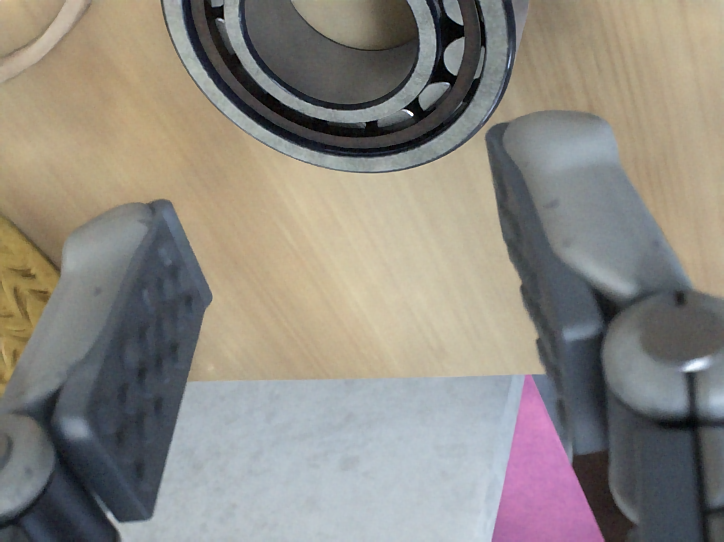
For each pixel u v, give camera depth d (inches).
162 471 3.13
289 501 12.34
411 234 8.69
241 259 9.89
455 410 12.24
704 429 1.98
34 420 2.64
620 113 6.79
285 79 6.54
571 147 3.09
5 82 8.74
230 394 14.68
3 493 2.38
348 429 12.88
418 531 11.00
